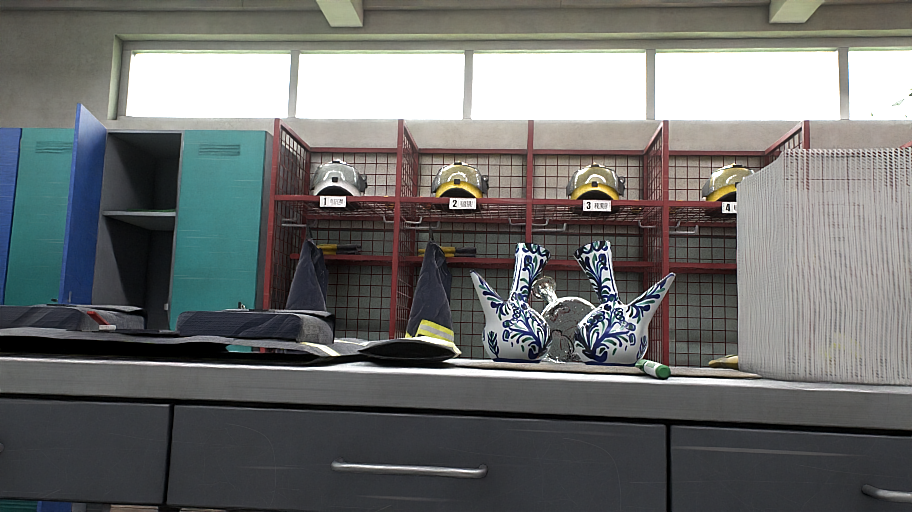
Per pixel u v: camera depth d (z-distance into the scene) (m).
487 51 4.175
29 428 0.876
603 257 1.393
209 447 0.855
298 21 4.178
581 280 3.863
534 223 3.884
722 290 3.795
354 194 3.610
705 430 0.810
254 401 0.855
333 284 3.945
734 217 3.660
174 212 3.580
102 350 1.441
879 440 0.794
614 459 0.815
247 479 0.847
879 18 3.896
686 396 0.813
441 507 0.824
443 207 3.630
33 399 0.883
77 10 4.298
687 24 3.981
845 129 3.841
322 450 0.843
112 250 3.709
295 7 4.148
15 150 3.656
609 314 1.346
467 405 0.832
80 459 0.867
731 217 3.625
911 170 0.988
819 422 0.798
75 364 0.878
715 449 0.807
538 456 0.822
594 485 0.813
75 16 4.300
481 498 0.822
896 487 0.787
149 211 3.641
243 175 3.539
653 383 0.818
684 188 3.876
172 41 4.326
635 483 0.810
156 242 4.073
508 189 3.957
